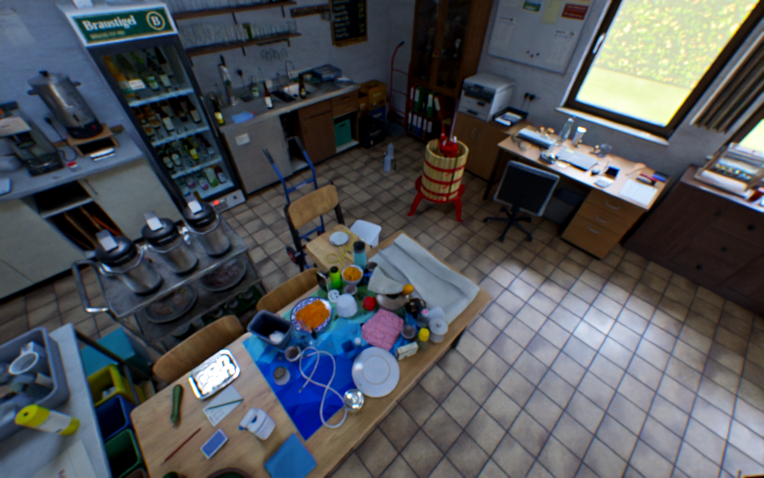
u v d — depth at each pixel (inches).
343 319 66.96
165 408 54.34
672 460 73.74
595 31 108.44
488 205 140.49
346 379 58.15
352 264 77.91
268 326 65.14
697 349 93.36
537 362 89.97
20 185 89.10
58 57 93.67
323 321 65.88
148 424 52.58
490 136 137.05
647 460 73.68
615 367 89.22
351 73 170.01
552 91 126.67
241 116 120.28
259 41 121.69
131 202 109.29
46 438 47.04
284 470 48.07
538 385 85.46
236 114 122.45
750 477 67.12
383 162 164.93
